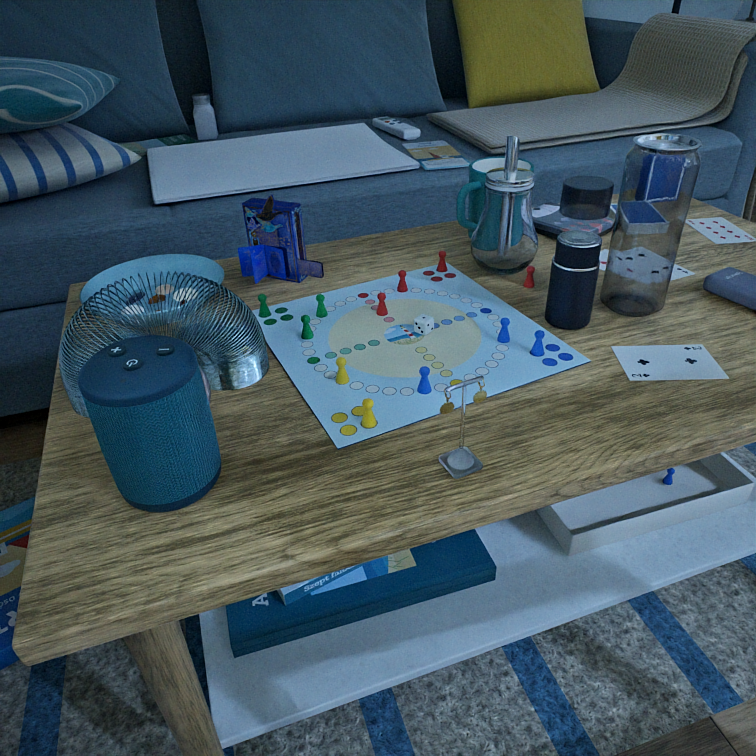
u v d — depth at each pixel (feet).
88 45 4.512
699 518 2.616
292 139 4.523
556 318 2.050
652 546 2.503
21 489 3.582
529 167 2.571
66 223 3.453
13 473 3.698
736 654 2.604
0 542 3.114
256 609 2.231
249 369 1.826
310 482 1.502
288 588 2.224
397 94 5.134
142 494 1.386
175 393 1.284
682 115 4.666
